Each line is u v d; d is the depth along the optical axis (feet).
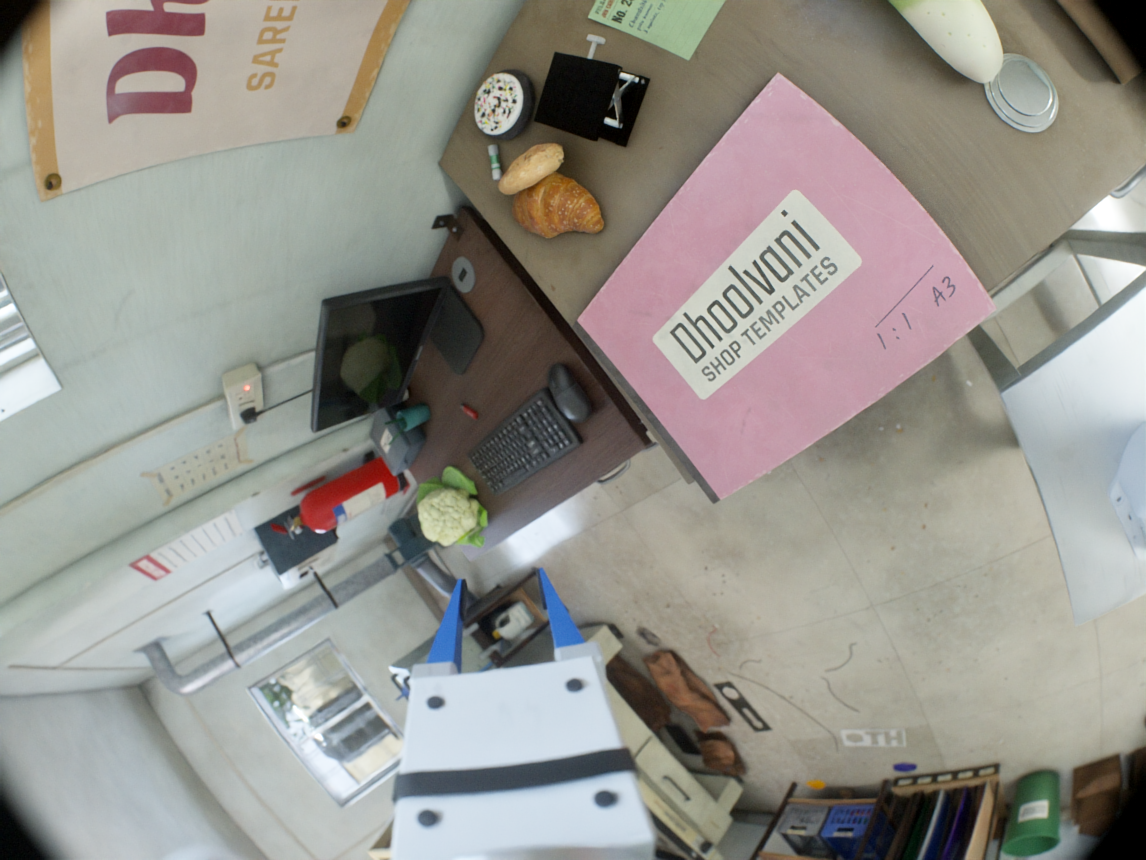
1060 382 1.023
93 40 0.435
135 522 2.739
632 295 1.668
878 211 0.983
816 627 4.838
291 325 2.578
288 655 10.318
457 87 1.770
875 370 1.174
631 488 6.093
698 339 1.562
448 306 3.062
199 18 0.668
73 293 1.083
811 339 1.286
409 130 1.859
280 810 7.658
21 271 0.773
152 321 1.615
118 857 2.077
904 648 4.014
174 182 1.164
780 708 5.714
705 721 6.857
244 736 8.333
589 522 6.945
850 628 4.493
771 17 0.916
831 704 5.016
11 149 0.447
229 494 3.526
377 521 10.300
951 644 3.544
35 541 1.678
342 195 1.965
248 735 8.417
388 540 13.743
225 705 8.490
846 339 1.206
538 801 0.297
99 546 2.471
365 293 2.114
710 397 1.619
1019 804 2.422
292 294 2.343
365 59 1.298
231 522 3.712
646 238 1.530
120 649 4.514
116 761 3.959
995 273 0.836
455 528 3.685
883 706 4.403
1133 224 1.230
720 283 1.422
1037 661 2.702
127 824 2.905
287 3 0.843
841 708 4.911
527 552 8.504
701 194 1.328
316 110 1.377
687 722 7.442
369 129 1.693
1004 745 3.047
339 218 2.098
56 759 2.354
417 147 2.004
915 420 3.345
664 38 1.166
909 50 0.709
